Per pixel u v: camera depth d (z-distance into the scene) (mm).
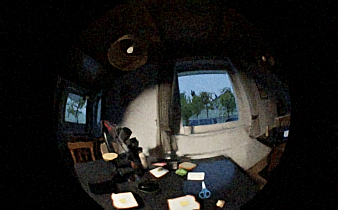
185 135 893
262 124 589
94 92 1798
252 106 633
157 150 895
